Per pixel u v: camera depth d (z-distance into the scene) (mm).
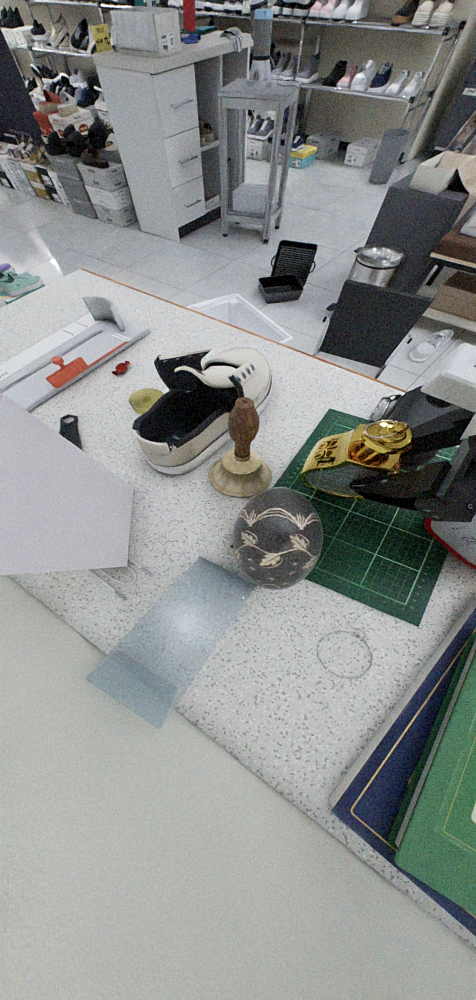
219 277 1811
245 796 192
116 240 2030
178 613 264
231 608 265
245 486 298
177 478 325
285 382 384
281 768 216
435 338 1393
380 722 227
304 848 179
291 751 220
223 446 342
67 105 1970
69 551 183
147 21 1205
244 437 202
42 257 1956
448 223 1240
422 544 283
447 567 277
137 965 95
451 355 136
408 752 210
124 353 415
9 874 98
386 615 260
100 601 270
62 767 141
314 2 2003
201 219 2039
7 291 1566
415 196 1197
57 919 94
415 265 1400
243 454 244
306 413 361
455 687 225
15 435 144
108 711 193
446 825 183
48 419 365
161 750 188
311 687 238
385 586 267
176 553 288
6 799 117
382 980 133
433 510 161
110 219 2095
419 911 184
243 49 1514
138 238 2036
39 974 83
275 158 1556
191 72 1396
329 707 232
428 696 224
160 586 275
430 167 1115
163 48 1268
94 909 101
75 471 198
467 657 234
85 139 1902
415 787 201
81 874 108
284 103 1379
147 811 145
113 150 1791
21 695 166
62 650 226
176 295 1740
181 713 232
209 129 1709
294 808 208
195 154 1667
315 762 217
